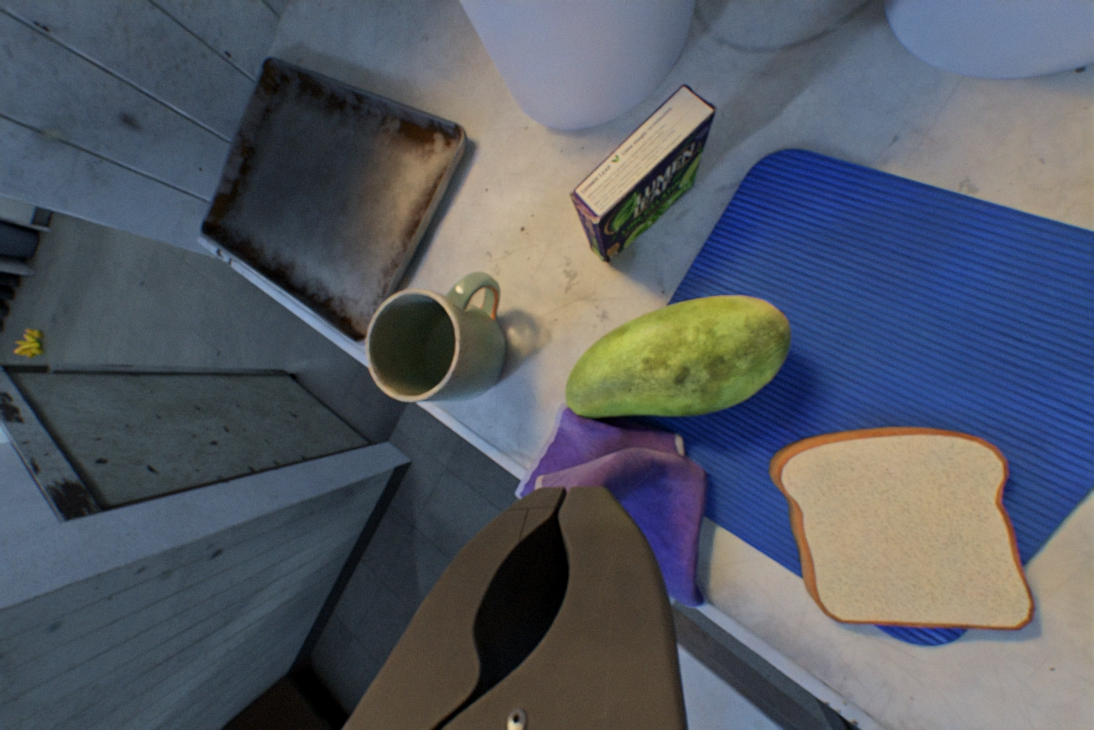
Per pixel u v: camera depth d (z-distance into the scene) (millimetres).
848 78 210
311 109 364
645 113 250
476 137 297
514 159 284
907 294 194
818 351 207
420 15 321
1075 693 171
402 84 326
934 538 177
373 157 333
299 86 371
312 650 1426
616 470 181
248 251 389
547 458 263
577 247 263
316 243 354
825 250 208
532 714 56
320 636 1417
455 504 1229
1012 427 179
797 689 880
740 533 217
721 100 234
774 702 271
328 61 359
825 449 194
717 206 232
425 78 317
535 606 105
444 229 304
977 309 185
